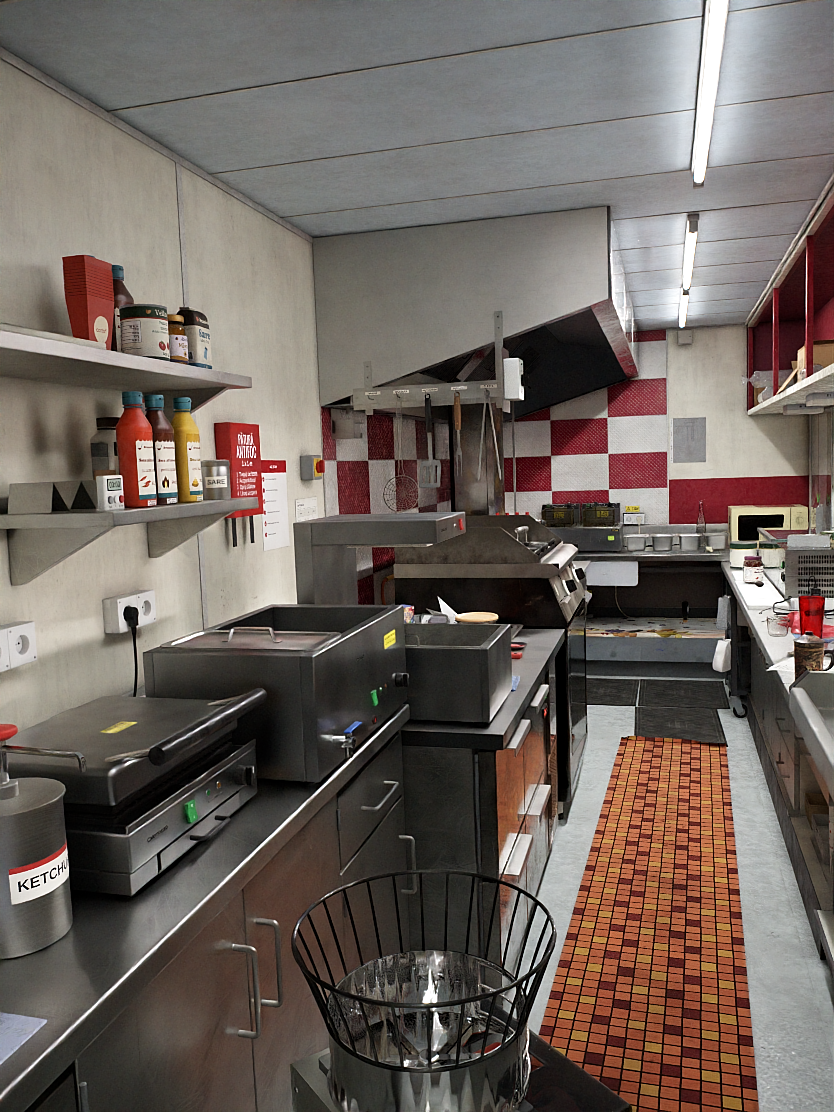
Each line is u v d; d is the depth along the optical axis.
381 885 2.091
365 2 1.688
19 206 1.860
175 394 2.247
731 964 2.563
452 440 4.748
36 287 1.910
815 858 2.886
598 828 3.546
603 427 6.389
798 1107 1.996
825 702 2.464
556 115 2.281
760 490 6.163
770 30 1.858
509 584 3.581
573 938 2.737
